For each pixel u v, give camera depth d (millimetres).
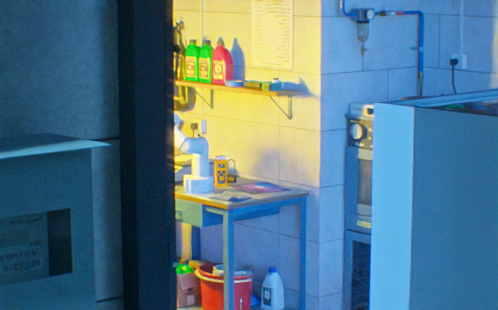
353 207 5979
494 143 2255
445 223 2364
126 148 2098
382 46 6088
